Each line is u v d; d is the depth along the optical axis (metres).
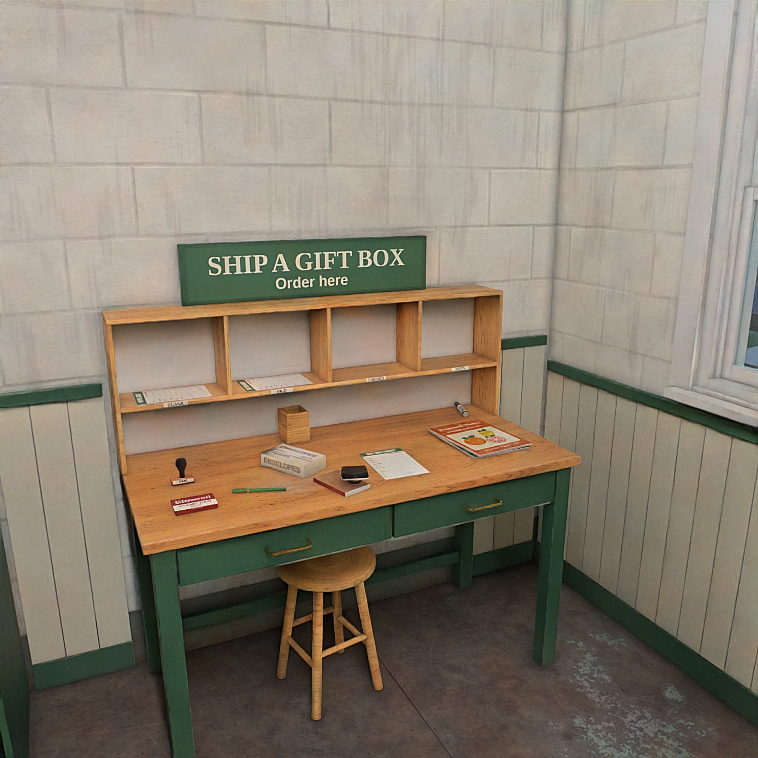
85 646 2.236
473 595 2.743
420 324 2.295
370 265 2.319
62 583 2.155
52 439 2.040
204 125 2.020
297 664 2.341
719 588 2.120
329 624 2.561
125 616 2.270
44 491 2.066
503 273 2.591
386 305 2.406
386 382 2.480
